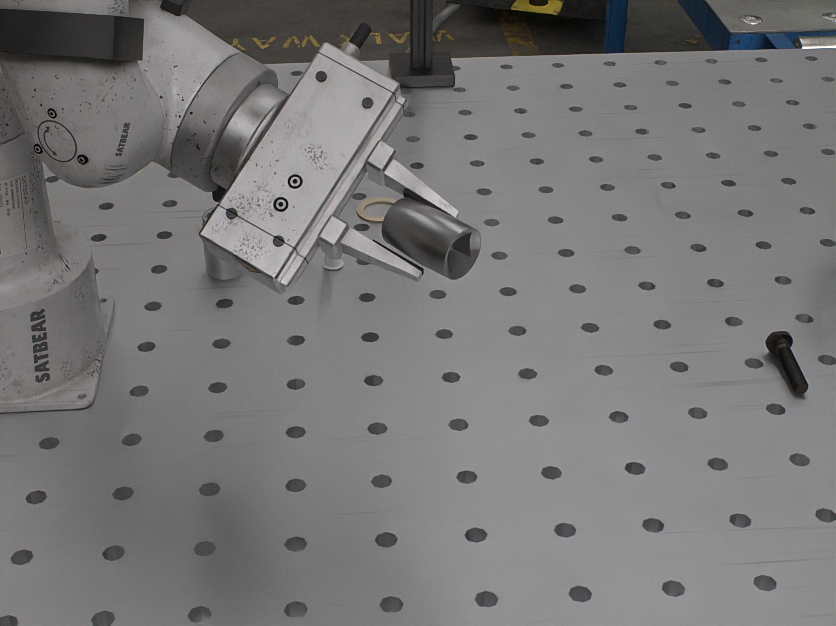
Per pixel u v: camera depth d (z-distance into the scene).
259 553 0.760
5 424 0.858
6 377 0.858
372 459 0.829
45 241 0.860
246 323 0.954
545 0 3.709
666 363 0.912
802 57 1.350
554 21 3.894
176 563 0.754
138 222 1.074
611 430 0.852
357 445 0.840
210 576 0.745
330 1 4.033
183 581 0.742
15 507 0.792
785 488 0.805
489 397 0.881
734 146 1.184
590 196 1.108
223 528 0.778
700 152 1.174
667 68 1.326
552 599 0.730
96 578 0.744
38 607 0.725
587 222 1.072
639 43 3.756
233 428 0.855
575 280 1.000
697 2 2.378
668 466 0.822
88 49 0.651
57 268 0.870
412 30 1.276
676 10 3.968
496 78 1.306
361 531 0.775
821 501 0.795
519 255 1.030
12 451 0.836
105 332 0.934
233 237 0.720
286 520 0.783
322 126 0.732
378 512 0.789
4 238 0.831
